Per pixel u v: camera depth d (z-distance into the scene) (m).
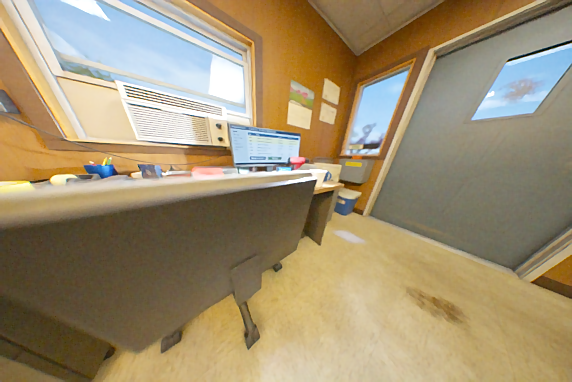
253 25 0.722
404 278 0.711
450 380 0.384
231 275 0.258
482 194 0.838
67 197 0.105
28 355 0.246
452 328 0.505
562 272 0.646
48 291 0.104
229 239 0.206
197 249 0.176
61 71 0.477
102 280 0.123
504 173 0.766
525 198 0.725
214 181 0.174
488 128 0.785
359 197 1.477
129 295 0.147
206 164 0.843
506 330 0.506
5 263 0.085
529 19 0.646
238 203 0.184
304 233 1.007
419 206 1.105
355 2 0.846
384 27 0.998
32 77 0.433
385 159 1.194
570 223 0.643
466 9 0.747
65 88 0.498
